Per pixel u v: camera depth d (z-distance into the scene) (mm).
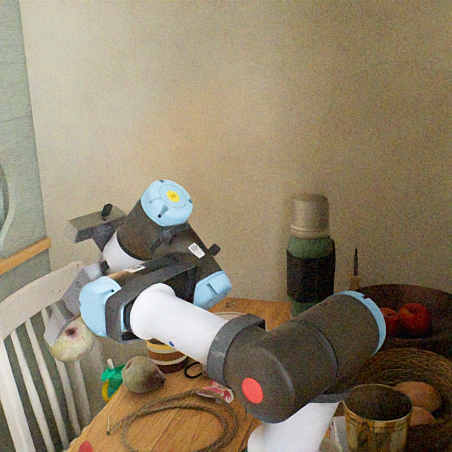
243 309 1647
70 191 1833
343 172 1597
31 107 1766
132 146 1739
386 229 1606
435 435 1029
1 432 1711
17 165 1719
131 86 1691
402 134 1532
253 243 1718
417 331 1426
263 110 1610
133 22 1641
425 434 1020
